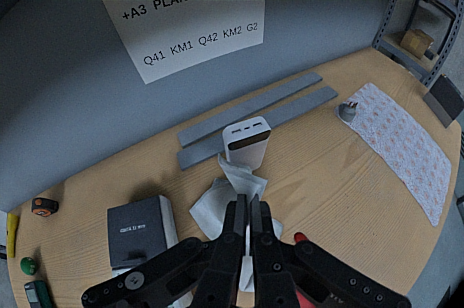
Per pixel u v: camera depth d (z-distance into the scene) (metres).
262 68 0.417
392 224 0.199
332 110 0.394
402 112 0.351
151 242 0.209
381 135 0.321
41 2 0.107
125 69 0.256
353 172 0.286
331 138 0.344
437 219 0.150
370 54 0.572
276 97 0.430
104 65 0.231
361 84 0.447
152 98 0.330
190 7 0.229
